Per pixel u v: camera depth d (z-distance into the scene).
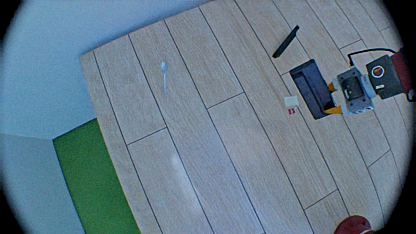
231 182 0.675
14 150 1.064
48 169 1.318
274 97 0.738
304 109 0.730
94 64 0.755
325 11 0.825
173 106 0.726
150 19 0.831
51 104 1.049
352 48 0.790
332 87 0.438
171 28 0.790
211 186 0.671
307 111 0.729
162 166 0.682
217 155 0.692
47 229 1.039
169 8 0.821
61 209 1.258
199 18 0.802
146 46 0.773
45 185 1.216
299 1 0.832
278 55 0.747
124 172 0.676
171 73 0.751
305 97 0.446
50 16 0.568
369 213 0.652
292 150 0.699
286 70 0.761
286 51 0.778
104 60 0.759
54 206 1.206
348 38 0.800
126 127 0.708
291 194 0.668
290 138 0.708
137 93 0.734
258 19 0.806
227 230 0.643
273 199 0.665
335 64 0.771
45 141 1.417
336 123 0.721
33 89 0.849
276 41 0.786
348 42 0.795
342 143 0.706
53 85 0.908
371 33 0.811
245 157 0.692
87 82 0.740
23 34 0.560
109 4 0.655
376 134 0.715
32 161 1.192
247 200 0.663
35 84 0.826
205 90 0.740
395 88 0.313
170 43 0.777
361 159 0.694
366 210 0.655
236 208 0.658
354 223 0.624
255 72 0.757
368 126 0.721
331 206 0.660
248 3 0.822
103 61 0.758
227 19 0.803
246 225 0.647
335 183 0.676
